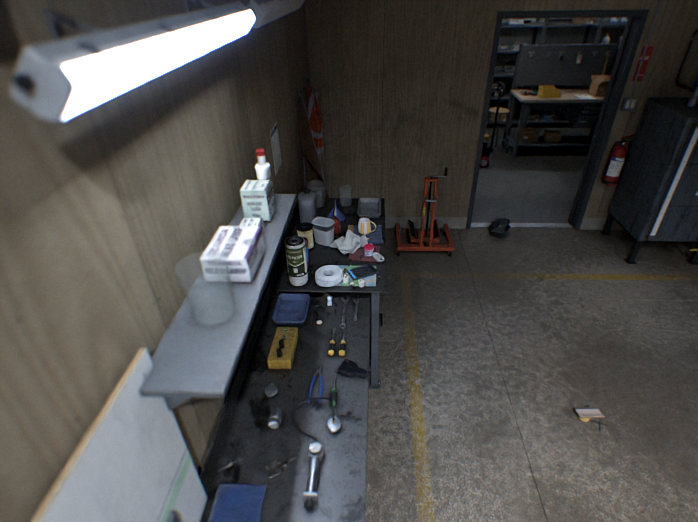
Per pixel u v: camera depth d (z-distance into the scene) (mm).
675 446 2710
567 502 2434
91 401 983
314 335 2279
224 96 1824
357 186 4778
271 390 1943
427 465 2626
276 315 2398
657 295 3963
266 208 1808
